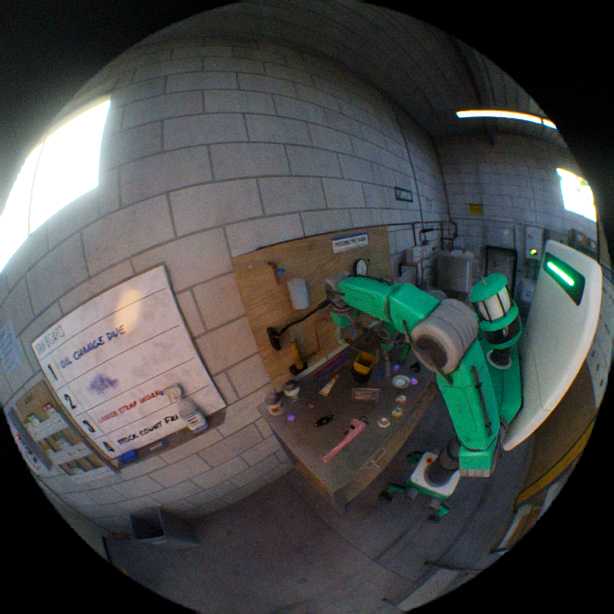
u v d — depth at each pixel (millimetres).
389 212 1379
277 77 557
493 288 311
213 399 798
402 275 1668
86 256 376
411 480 717
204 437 804
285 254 750
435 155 2189
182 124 442
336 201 1021
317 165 891
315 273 860
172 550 393
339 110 871
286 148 762
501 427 232
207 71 338
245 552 569
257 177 728
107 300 461
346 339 960
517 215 1475
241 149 641
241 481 1005
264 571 415
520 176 1044
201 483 813
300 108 719
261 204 774
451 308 249
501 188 1516
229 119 551
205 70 327
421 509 676
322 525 789
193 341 703
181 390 698
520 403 218
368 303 409
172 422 679
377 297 369
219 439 860
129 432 538
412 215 1661
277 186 794
